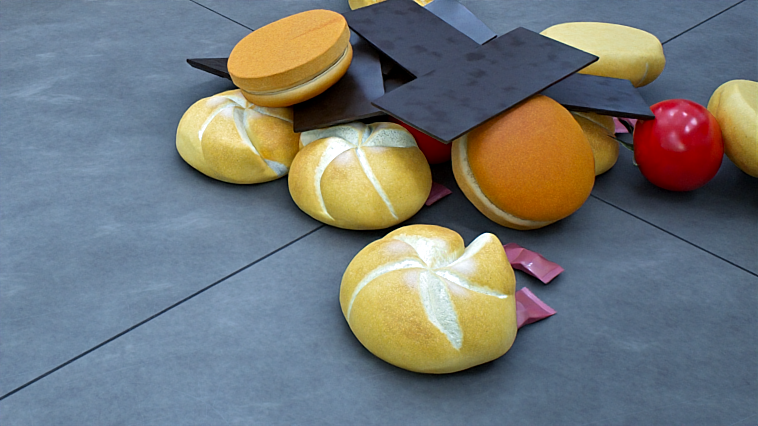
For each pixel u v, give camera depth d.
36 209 0.780
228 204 0.779
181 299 0.683
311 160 0.754
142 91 0.942
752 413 0.582
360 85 0.795
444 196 0.770
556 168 0.715
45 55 1.014
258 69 0.787
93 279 0.704
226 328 0.657
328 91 0.804
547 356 0.626
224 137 0.788
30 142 0.868
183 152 0.818
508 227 0.743
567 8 1.077
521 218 0.719
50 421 0.592
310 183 0.747
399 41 0.825
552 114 0.731
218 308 0.674
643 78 0.874
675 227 0.737
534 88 0.738
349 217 0.727
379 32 0.840
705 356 0.623
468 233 0.738
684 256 0.708
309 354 0.634
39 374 0.625
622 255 0.711
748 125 0.737
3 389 0.615
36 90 0.950
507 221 0.728
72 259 0.725
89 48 1.025
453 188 0.789
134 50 1.018
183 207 0.777
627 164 0.812
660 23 1.039
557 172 0.714
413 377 0.614
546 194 0.710
